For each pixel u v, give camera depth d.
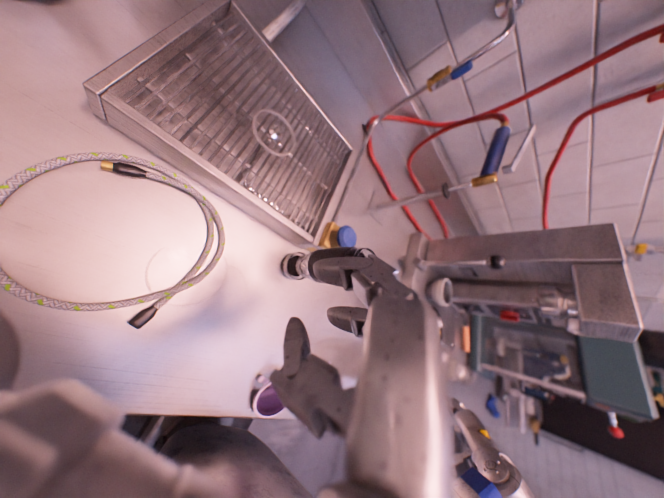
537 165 0.610
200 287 0.265
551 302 0.421
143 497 0.059
